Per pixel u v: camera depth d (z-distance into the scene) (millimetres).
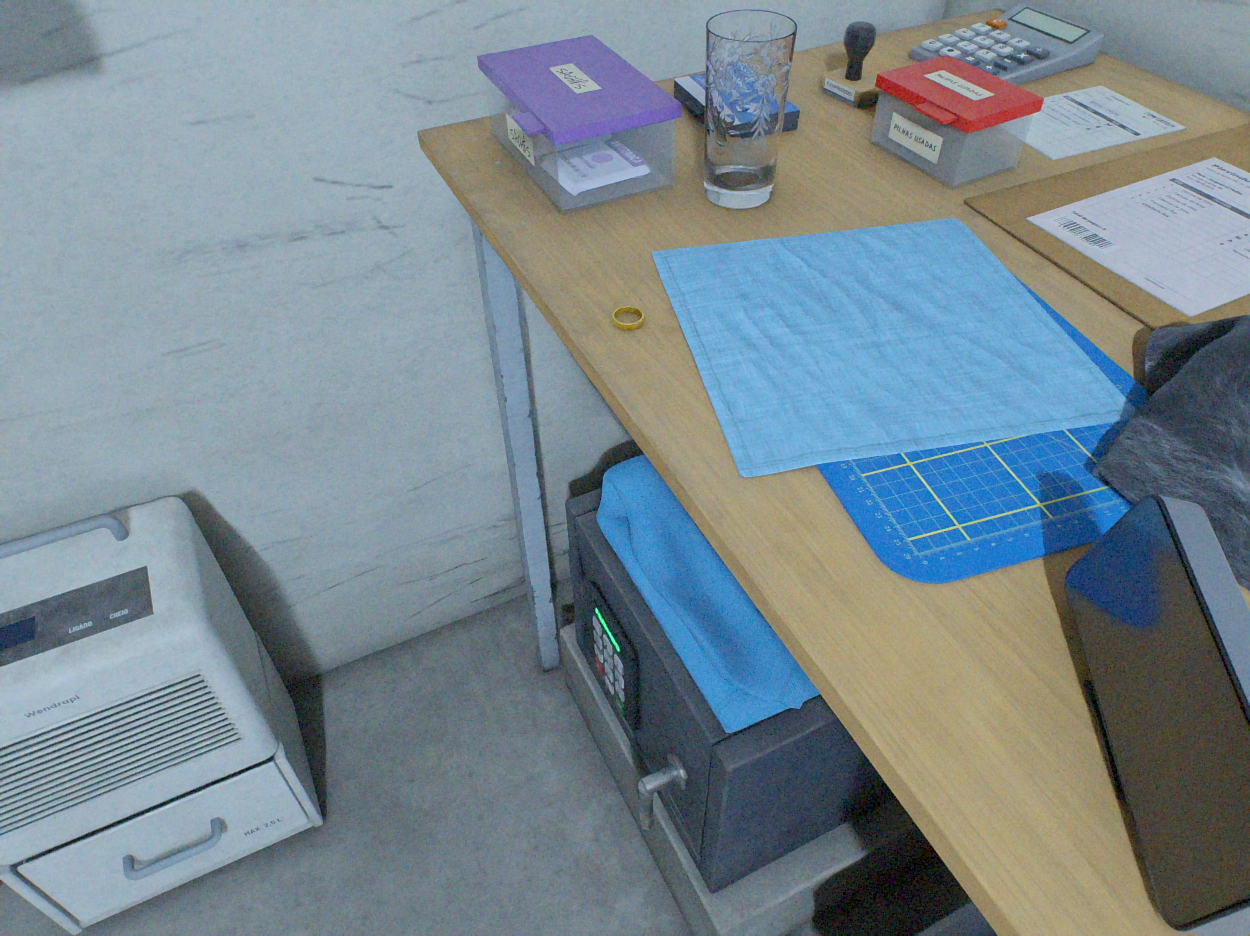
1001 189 732
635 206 727
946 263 654
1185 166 755
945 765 382
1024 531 472
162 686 920
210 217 899
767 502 492
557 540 1468
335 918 1155
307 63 850
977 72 762
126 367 959
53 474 999
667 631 906
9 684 847
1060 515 479
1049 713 399
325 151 908
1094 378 559
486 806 1257
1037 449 516
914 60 939
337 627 1364
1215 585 353
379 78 887
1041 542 466
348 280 1009
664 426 537
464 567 1407
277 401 1067
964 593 446
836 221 707
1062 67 905
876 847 1065
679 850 1063
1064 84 889
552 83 731
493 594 1483
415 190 977
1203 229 681
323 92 872
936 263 655
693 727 870
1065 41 915
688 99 848
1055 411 537
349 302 1026
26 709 864
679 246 683
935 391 552
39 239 844
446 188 991
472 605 1477
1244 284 628
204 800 1082
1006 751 386
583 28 947
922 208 720
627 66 755
